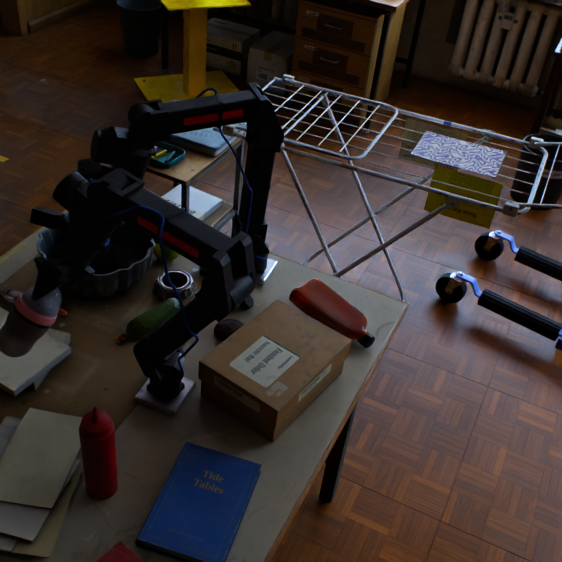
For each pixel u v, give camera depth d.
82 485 1.262
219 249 1.115
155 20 4.441
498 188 2.174
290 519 1.258
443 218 3.455
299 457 1.354
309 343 1.450
